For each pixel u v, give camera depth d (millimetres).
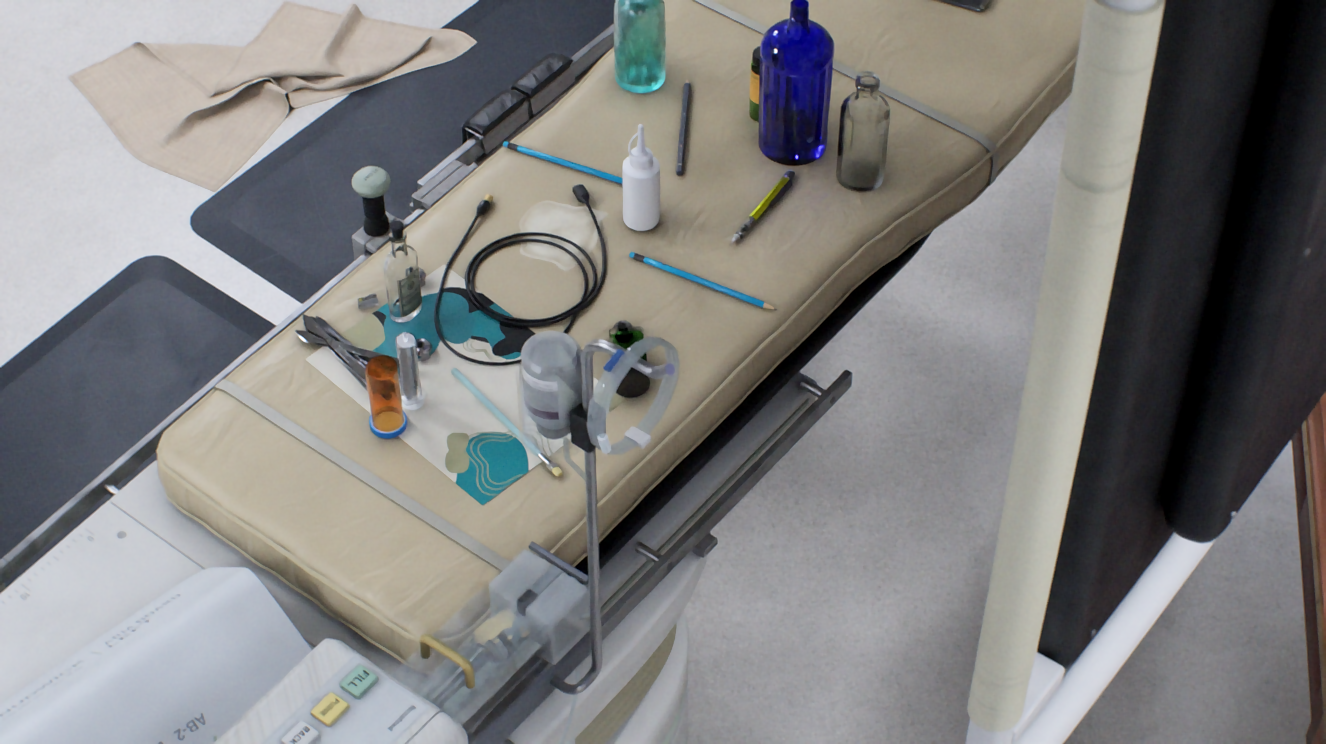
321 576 2501
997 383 3821
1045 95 3021
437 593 2477
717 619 3512
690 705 3410
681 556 2636
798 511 3647
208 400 2657
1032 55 3047
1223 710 3398
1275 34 1446
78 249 4022
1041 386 1429
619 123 2957
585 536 2562
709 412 2678
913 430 3755
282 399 2654
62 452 3705
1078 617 1746
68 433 3732
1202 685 3428
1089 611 1751
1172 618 3509
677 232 2830
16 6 4463
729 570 3572
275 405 2649
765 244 2817
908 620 3510
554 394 1998
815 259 2800
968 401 3795
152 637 2404
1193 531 1762
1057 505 1510
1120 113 1258
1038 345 1410
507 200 2866
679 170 2891
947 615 3516
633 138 2939
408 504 2553
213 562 2595
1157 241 1455
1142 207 1435
